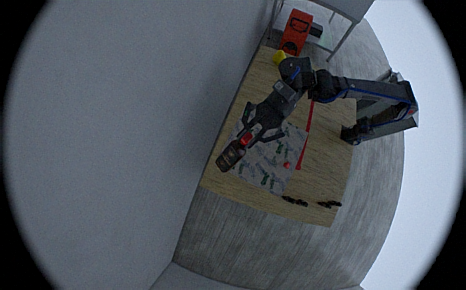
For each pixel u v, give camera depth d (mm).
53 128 92
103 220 241
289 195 489
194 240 1165
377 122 292
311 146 522
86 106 159
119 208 317
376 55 1582
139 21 181
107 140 241
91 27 90
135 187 395
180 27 315
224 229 1183
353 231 1034
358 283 732
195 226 1200
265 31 1683
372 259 828
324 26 1432
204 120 884
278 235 1135
